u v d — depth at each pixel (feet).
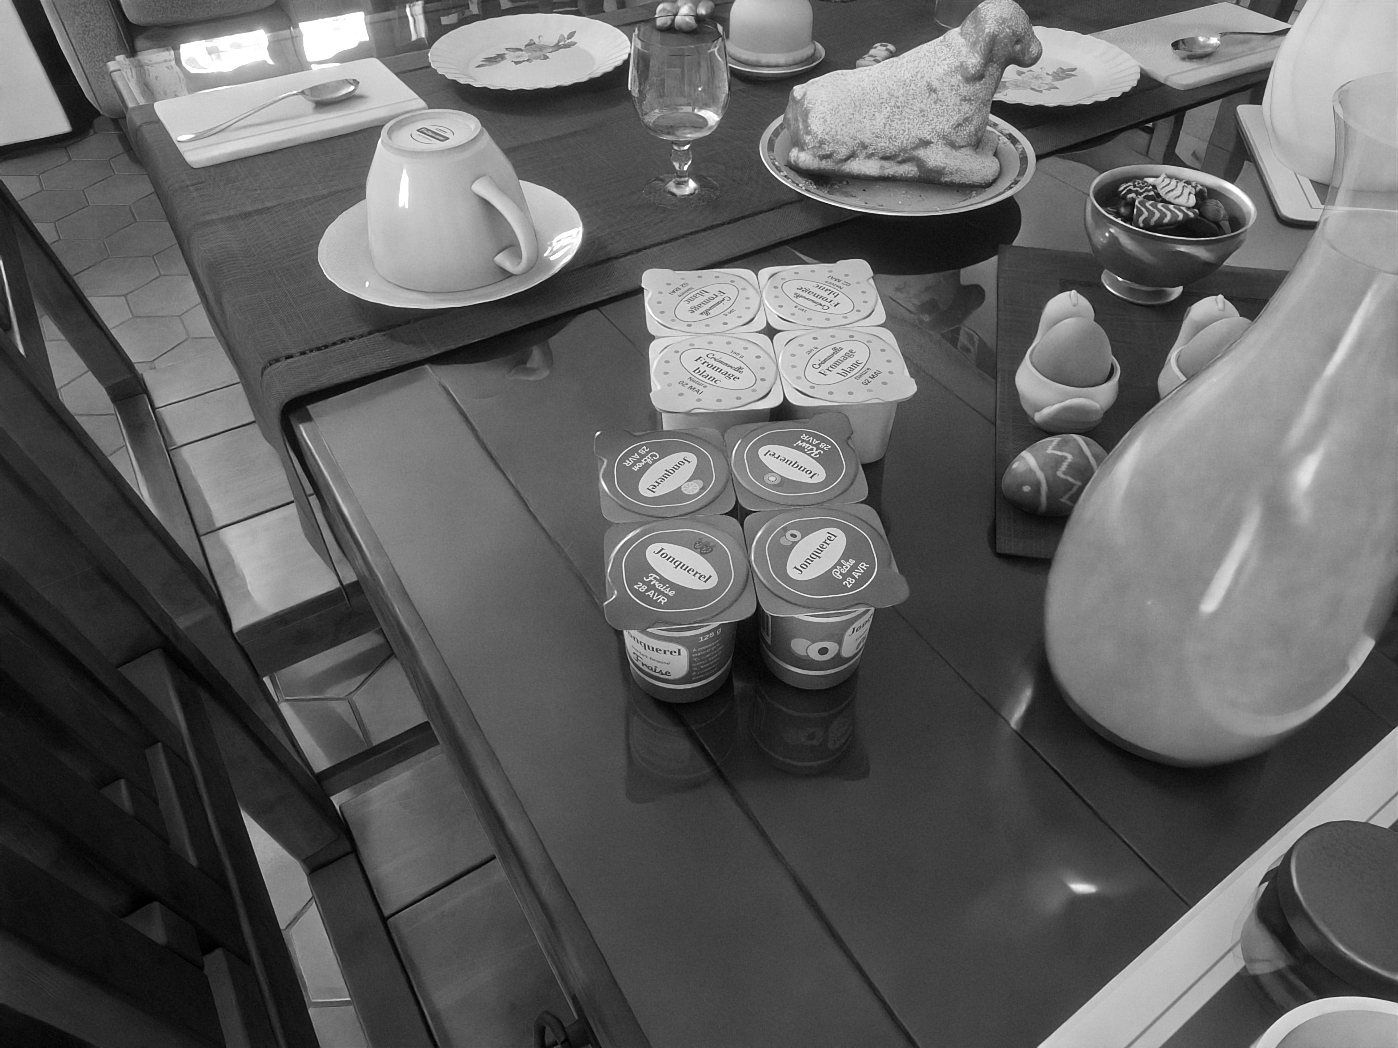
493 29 3.401
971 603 1.678
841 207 2.603
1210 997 1.194
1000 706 1.530
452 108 3.065
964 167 2.553
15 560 1.461
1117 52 3.186
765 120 2.993
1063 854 1.359
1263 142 2.841
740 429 1.626
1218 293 2.302
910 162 2.591
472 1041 2.061
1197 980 1.208
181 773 1.454
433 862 2.336
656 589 1.377
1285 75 2.598
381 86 3.120
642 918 1.298
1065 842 1.372
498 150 2.241
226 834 1.465
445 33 3.593
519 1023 2.084
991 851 1.362
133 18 7.528
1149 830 1.385
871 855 1.359
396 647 2.056
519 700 1.541
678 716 1.527
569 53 3.334
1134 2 3.701
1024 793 1.425
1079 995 1.230
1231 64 3.202
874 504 1.850
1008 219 2.612
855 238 2.547
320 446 1.974
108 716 1.374
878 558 1.417
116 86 3.268
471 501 1.860
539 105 3.077
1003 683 1.561
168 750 1.453
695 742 1.490
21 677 1.095
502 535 1.796
